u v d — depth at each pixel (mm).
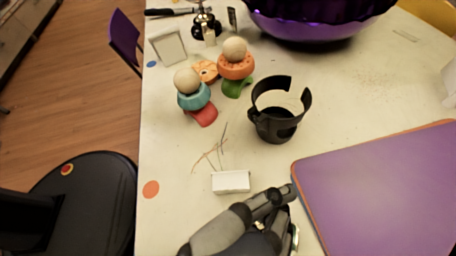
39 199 622
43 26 2234
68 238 608
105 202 657
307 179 285
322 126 341
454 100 313
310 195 272
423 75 374
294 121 257
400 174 271
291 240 166
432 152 282
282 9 352
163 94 448
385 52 424
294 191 165
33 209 595
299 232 256
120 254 563
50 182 734
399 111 337
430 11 553
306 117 357
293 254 243
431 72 376
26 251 596
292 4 338
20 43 1833
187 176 324
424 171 269
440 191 253
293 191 165
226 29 572
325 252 236
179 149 356
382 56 419
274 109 361
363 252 229
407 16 486
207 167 328
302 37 381
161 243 272
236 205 143
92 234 604
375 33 466
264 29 424
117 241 582
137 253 269
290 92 397
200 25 527
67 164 769
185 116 400
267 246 122
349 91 377
